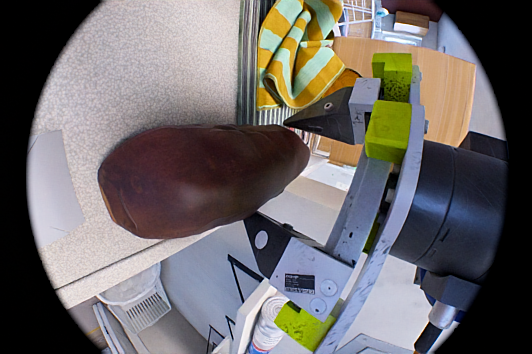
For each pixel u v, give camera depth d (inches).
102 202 2.58
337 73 6.79
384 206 2.36
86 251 2.33
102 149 2.37
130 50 2.12
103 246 2.70
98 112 2.09
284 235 2.97
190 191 2.04
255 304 7.98
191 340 32.82
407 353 6.65
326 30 5.69
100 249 2.64
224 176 2.45
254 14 4.02
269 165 3.28
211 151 2.51
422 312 6.30
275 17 4.26
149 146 1.97
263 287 9.21
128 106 2.56
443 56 7.25
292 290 2.10
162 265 32.14
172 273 28.90
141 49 2.29
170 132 2.23
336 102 3.65
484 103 33.80
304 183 12.09
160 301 38.82
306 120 4.34
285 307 2.39
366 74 11.08
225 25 3.60
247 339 10.93
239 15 3.78
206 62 3.70
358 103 2.85
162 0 2.05
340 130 3.97
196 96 3.88
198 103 4.02
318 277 2.02
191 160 2.17
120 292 21.00
